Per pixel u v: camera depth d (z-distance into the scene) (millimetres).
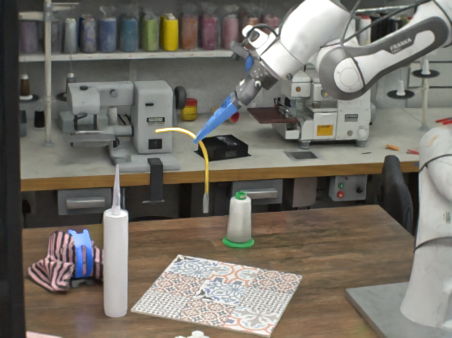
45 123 3401
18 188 699
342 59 1832
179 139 3542
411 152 3521
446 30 1859
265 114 3496
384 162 3256
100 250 2252
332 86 1849
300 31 1894
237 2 3752
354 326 2108
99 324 2068
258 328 2075
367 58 1838
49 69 3334
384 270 2374
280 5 3799
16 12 657
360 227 2613
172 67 3775
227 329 2073
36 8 3569
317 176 3368
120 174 3191
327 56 1847
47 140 3415
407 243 2528
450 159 1937
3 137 686
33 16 3267
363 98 3500
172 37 3483
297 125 3496
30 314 2090
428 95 4068
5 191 698
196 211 4000
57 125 3633
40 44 3540
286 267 2369
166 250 2428
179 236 2510
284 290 2244
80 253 2179
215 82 3838
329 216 2675
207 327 2080
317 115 3467
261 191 3317
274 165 3334
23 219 3828
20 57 3363
